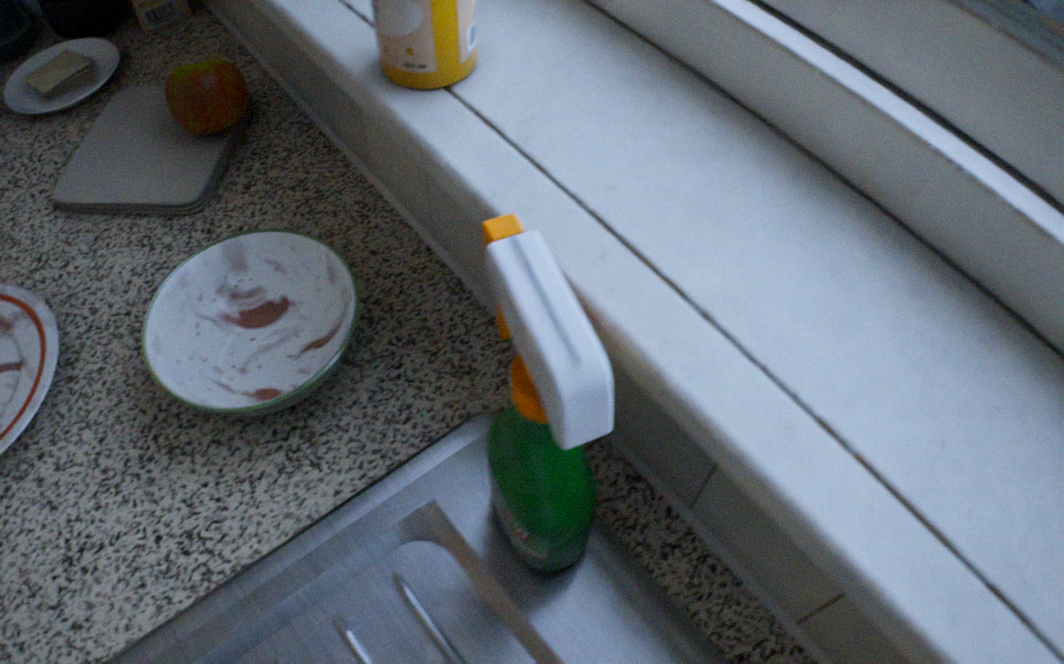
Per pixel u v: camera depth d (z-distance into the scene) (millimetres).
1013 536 287
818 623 401
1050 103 300
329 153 647
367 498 463
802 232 379
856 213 389
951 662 258
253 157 642
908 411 320
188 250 579
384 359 527
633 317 343
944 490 298
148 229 591
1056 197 321
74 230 589
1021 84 307
